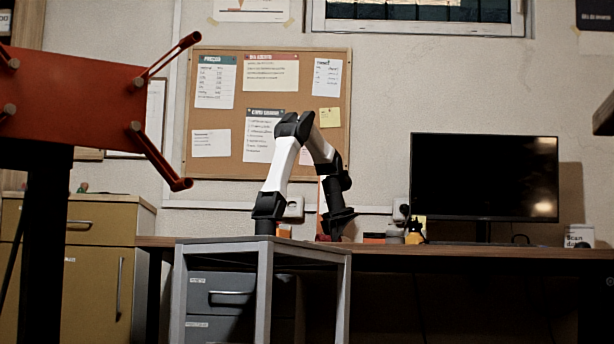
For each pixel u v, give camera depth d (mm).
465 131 4317
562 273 4054
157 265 3639
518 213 4057
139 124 2090
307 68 4383
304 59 4390
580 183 4256
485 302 4204
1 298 2160
